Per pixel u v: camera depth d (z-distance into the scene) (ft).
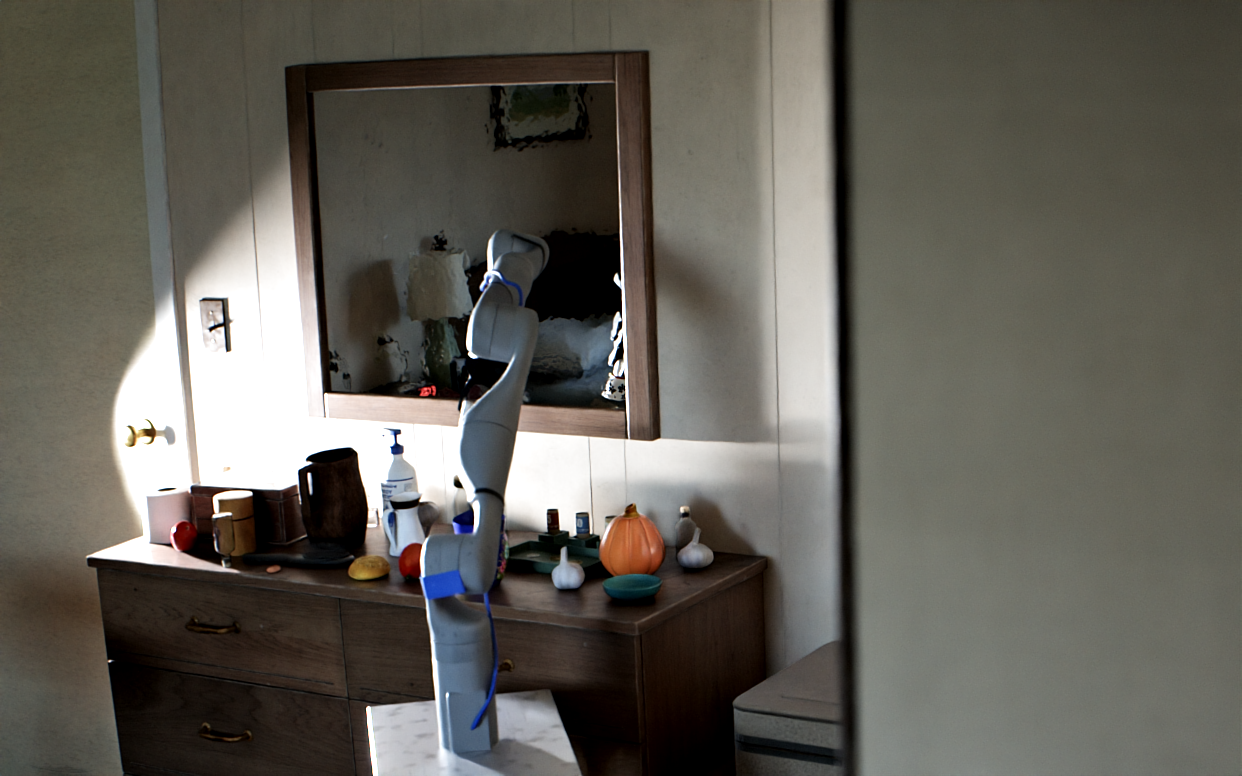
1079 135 3.761
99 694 15.659
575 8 12.101
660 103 12.086
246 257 13.706
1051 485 4.014
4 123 14.259
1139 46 3.659
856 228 4.001
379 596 12.145
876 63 3.871
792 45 11.631
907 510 4.156
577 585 12.034
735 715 11.436
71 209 14.239
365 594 12.185
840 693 4.342
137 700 13.345
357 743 12.640
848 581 4.250
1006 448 4.027
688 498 12.894
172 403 14.341
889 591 4.232
